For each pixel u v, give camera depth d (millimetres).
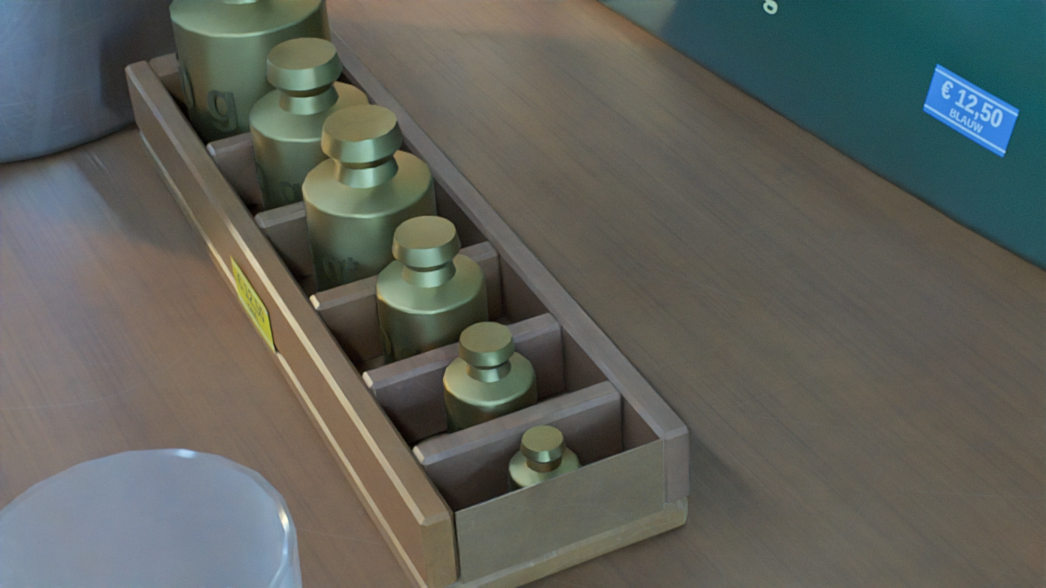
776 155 473
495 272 399
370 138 384
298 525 367
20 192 479
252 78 443
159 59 480
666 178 467
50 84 477
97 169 487
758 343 407
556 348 376
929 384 392
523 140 487
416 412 369
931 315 412
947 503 361
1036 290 418
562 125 492
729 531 358
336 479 378
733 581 347
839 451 376
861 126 457
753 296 422
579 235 447
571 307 378
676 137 483
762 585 345
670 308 420
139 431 394
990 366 396
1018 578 343
